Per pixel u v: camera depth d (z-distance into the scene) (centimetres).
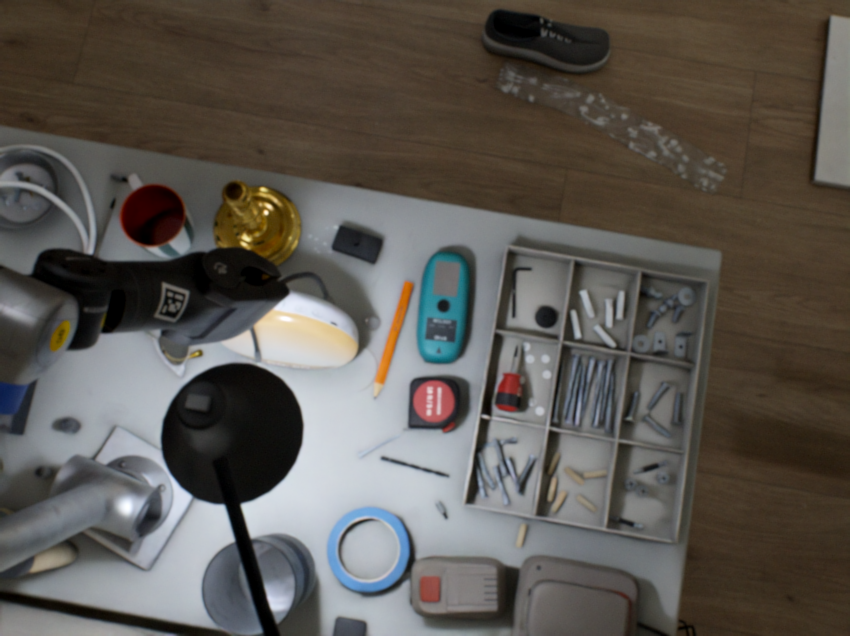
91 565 118.9
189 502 119.2
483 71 211.5
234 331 95.4
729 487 194.3
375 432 122.4
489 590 113.1
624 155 207.9
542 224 127.9
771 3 215.1
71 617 120.6
